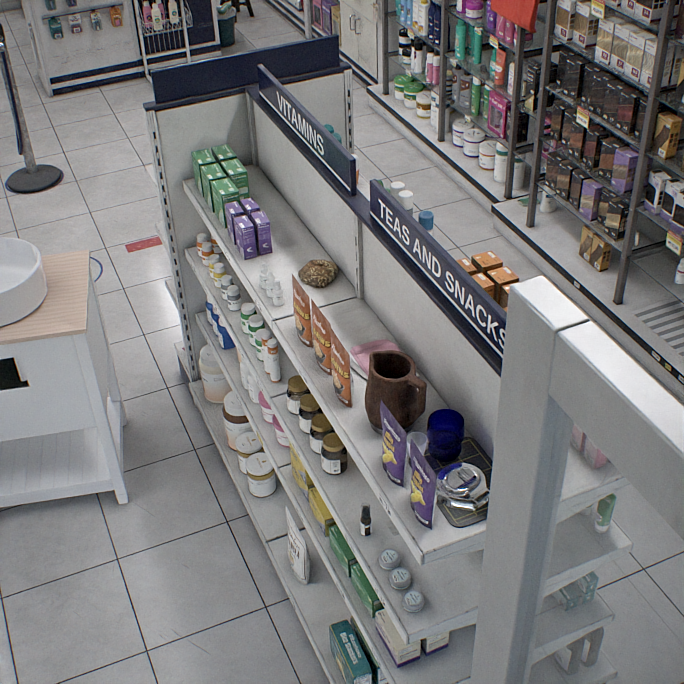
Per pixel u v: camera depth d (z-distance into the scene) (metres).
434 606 2.168
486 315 1.979
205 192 3.087
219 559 3.256
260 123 3.138
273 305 2.649
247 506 3.249
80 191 5.342
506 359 0.873
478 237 4.810
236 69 3.107
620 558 3.195
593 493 2.083
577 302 4.329
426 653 2.386
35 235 4.984
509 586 1.013
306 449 2.583
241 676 2.895
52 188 5.384
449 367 2.232
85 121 6.075
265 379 2.819
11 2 7.863
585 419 0.769
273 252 2.862
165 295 4.506
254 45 7.006
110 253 4.816
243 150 3.281
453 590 2.201
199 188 3.164
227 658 2.947
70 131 5.967
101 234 4.965
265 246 2.838
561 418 0.847
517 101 4.513
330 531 2.637
